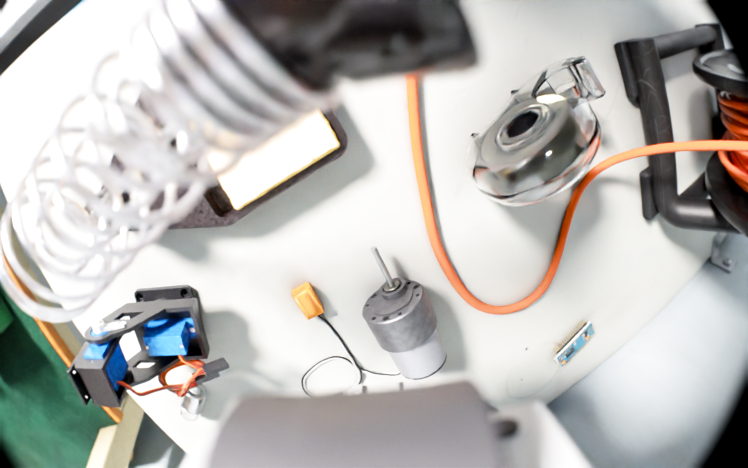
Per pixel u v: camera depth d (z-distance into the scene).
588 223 0.248
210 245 0.197
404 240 0.219
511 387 0.283
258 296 0.211
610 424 0.256
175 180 0.059
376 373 0.234
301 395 0.059
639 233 0.267
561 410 0.302
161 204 0.169
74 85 0.152
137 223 0.066
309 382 0.237
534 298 0.247
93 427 0.347
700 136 0.259
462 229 0.225
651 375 0.271
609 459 0.225
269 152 0.170
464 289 0.232
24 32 0.142
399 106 0.195
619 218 0.255
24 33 0.143
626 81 0.213
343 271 0.217
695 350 0.255
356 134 0.195
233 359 0.221
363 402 0.053
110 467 0.296
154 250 0.190
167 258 0.193
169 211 0.073
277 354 0.226
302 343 0.227
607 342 0.301
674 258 0.296
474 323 0.250
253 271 0.206
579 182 0.235
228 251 0.200
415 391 0.054
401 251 0.221
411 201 0.213
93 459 0.298
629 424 0.243
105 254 0.071
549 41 0.199
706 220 0.201
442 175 0.212
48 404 0.324
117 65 0.156
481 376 0.269
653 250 0.280
